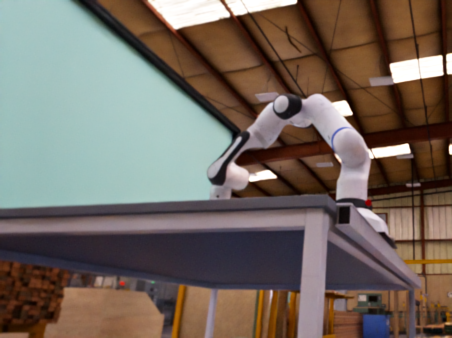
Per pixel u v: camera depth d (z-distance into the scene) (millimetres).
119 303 2443
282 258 1326
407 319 4976
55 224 799
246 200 725
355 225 770
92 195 1674
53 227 797
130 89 1916
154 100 2079
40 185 1449
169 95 2199
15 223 819
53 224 800
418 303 15971
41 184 1453
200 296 4505
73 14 1616
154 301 17548
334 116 1505
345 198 1375
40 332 2000
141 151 1971
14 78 1371
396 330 3906
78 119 1624
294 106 1529
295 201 707
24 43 1410
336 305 14221
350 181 1398
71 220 795
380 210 19881
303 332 636
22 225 814
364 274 1780
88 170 1661
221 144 2702
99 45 1743
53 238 1050
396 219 19573
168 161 2166
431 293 17933
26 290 1823
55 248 1221
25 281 1820
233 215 731
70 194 1571
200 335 4349
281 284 2405
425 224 19237
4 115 1333
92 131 1690
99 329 2284
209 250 1190
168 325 18961
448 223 19051
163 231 765
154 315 2734
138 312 2592
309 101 1553
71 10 1607
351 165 1473
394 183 20260
